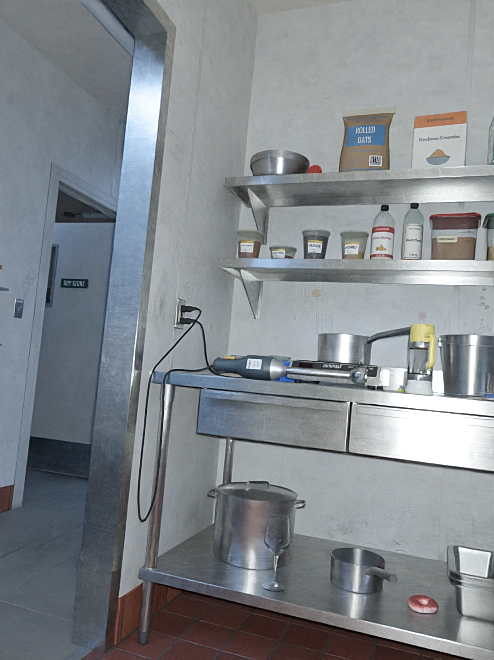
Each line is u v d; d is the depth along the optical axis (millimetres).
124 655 1702
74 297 4360
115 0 1715
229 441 2433
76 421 4241
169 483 2068
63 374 4320
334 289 2425
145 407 1795
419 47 2406
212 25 2199
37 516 3090
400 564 2051
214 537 1984
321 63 2555
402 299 2321
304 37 2598
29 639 1747
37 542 2660
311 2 2571
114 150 3956
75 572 2328
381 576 1619
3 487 3103
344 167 2245
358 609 1610
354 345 1948
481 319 2208
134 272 1805
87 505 1776
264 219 2539
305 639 1908
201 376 1759
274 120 2607
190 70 2038
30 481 3928
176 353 2062
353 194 2386
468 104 2308
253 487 2051
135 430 1807
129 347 1782
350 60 2508
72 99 3487
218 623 1972
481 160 2270
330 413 1615
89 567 1750
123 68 3290
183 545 2053
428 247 2307
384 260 2057
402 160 2381
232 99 2442
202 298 2258
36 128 3199
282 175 2232
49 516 3110
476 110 2297
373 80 2462
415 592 1783
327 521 2333
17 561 2395
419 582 1878
